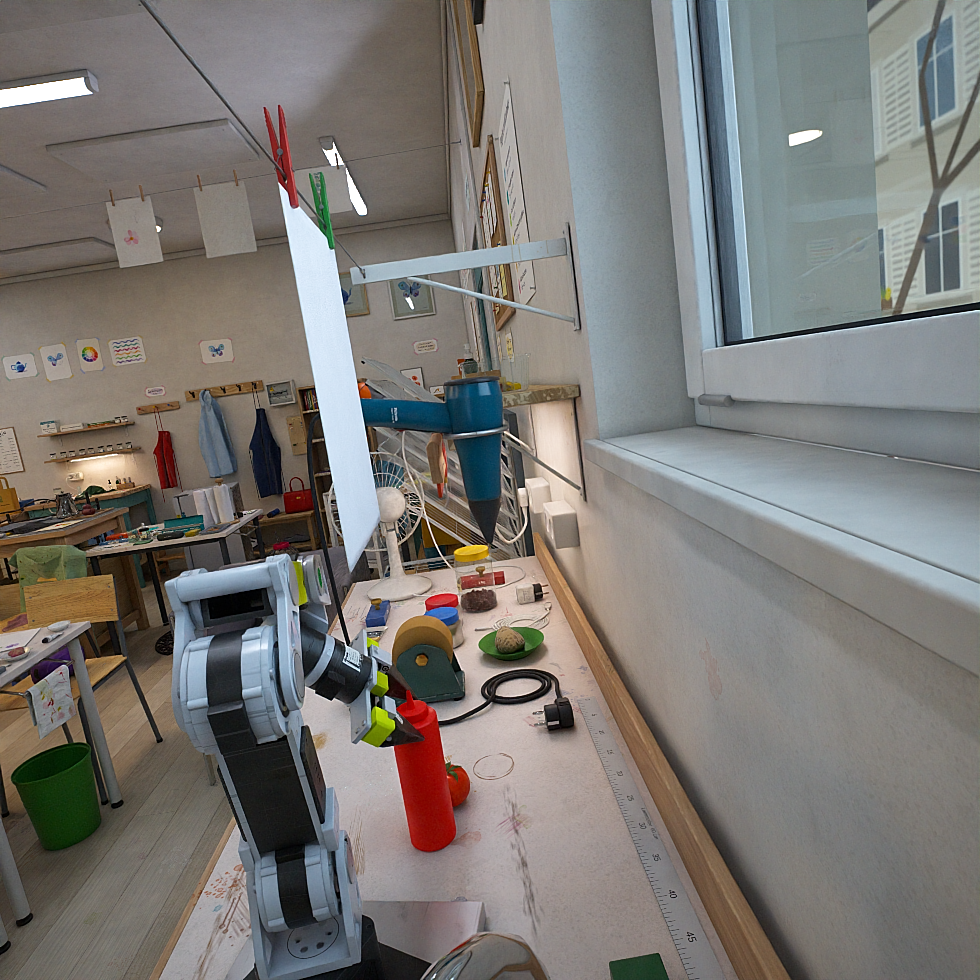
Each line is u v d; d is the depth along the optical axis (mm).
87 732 2431
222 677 406
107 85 2881
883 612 281
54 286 5853
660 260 871
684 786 729
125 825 2302
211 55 2772
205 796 2415
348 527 523
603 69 828
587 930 597
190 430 6122
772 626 440
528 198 1224
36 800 2156
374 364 1832
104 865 2099
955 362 389
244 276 5912
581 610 1210
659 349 891
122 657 2744
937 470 435
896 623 273
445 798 732
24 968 1718
